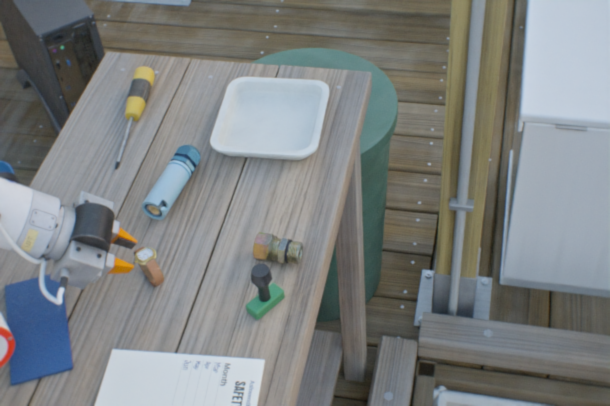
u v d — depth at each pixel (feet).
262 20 9.823
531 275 6.945
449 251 6.365
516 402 6.494
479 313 6.911
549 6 6.586
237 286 3.798
